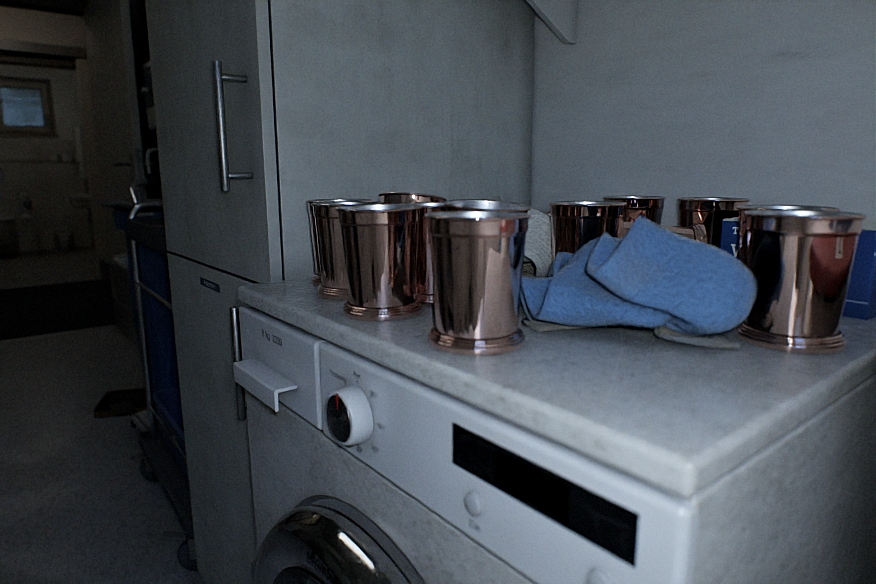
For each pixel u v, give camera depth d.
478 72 0.979
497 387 0.383
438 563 0.462
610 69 0.940
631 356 0.442
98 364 3.131
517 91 1.041
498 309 0.447
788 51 0.737
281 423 0.682
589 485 0.327
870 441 0.472
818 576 0.437
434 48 0.917
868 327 0.520
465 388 0.405
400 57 0.881
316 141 0.817
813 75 0.719
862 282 0.545
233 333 0.828
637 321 0.459
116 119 3.086
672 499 0.292
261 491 0.766
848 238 0.431
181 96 1.020
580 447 0.331
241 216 0.864
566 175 1.035
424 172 0.940
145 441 1.898
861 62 0.679
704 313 0.424
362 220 0.535
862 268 0.544
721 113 0.812
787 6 0.732
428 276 0.615
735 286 0.428
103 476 1.956
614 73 0.936
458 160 0.980
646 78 0.894
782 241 0.443
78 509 1.760
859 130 0.689
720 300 0.424
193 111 0.979
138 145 2.863
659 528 0.294
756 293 0.441
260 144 0.779
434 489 0.446
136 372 3.001
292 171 0.801
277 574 0.639
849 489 0.454
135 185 1.842
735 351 0.453
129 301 2.479
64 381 2.871
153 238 1.472
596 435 0.321
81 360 3.200
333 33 0.808
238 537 1.076
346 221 0.545
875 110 0.674
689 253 0.450
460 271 0.439
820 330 0.446
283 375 0.650
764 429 0.327
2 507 1.769
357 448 0.534
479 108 0.992
